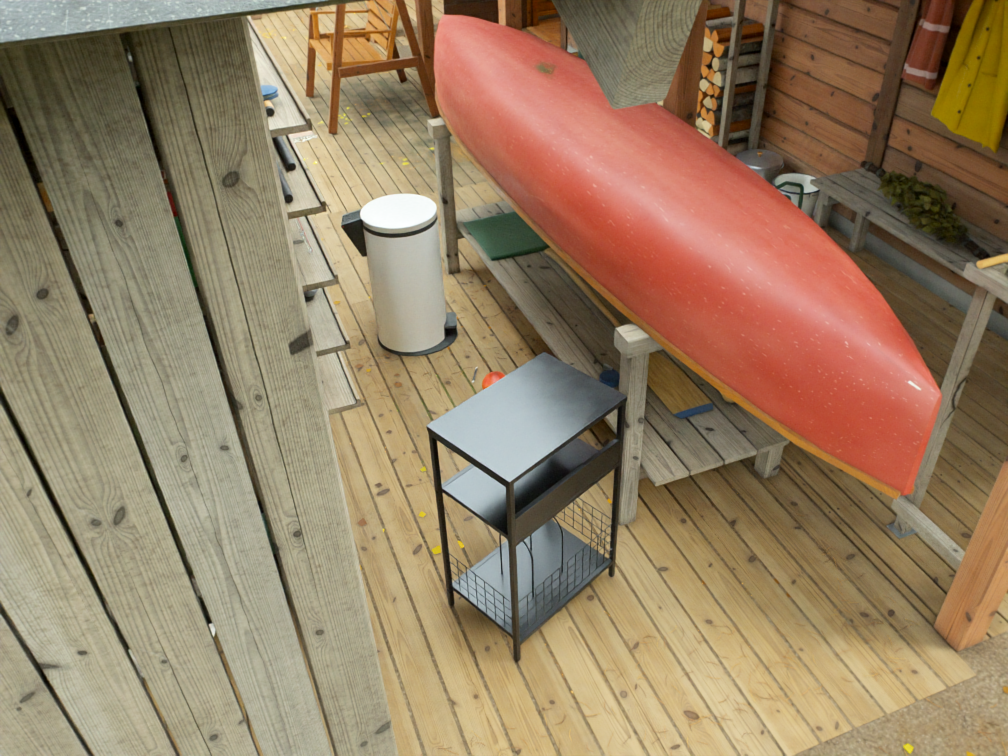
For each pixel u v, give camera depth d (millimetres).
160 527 1190
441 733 2596
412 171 5920
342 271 4847
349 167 6014
